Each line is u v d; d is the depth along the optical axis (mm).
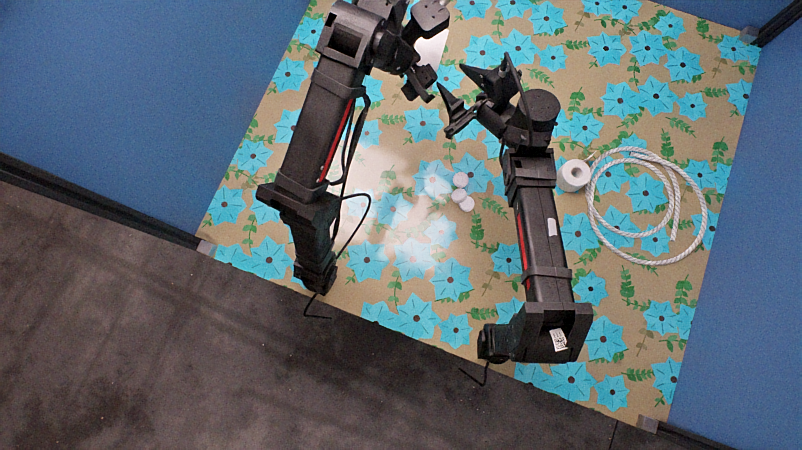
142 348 1709
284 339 1718
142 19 669
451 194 1068
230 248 1039
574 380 984
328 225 695
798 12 1034
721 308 933
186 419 1658
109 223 1806
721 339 899
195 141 911
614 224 1055
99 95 645
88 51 602
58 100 586
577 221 1056
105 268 1769
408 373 1695
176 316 1733
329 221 690
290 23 1112
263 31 1005
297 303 1746
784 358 740
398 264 1034
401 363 1703
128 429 1650
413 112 1110
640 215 1060
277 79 1126
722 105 1118
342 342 1717
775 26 1079
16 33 506
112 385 1681
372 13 557
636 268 1035
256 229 1049
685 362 981
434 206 1062
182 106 831
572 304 577
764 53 1129
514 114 697
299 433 1651
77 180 662
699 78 1133
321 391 1681
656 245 1046
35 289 1752
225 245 1041
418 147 1092
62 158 624
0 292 1749
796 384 701
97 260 1776
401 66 696
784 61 1037
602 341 1001
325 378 1690
